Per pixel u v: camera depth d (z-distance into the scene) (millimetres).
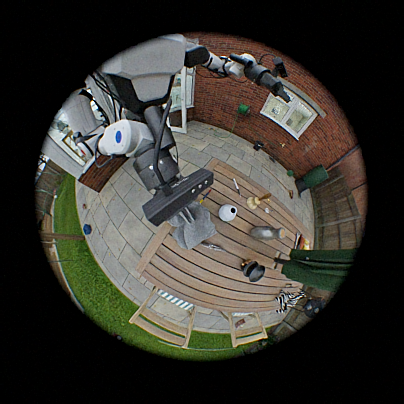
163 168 129
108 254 654
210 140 1846
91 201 900
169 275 264
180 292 232
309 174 1168
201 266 300
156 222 94
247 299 209
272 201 473
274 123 1189
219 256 325
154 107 81
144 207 93
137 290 530
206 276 280
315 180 994
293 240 366
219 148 1738
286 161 1763
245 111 1232
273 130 1366
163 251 309
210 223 359
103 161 864
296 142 1111
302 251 180
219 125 2208
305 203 1528
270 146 1799
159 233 339
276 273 272
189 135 1868
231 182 487
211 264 307
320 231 911
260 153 1969
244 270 251
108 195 1034
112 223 875
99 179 928
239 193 453
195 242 286
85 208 785
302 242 306
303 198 1594
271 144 1738
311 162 1066
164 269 273
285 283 221
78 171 432
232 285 260
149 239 911
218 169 515
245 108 1165
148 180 128
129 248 799
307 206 1498
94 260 485
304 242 322
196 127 2127
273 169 1770
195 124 2236
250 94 890
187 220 214
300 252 189
